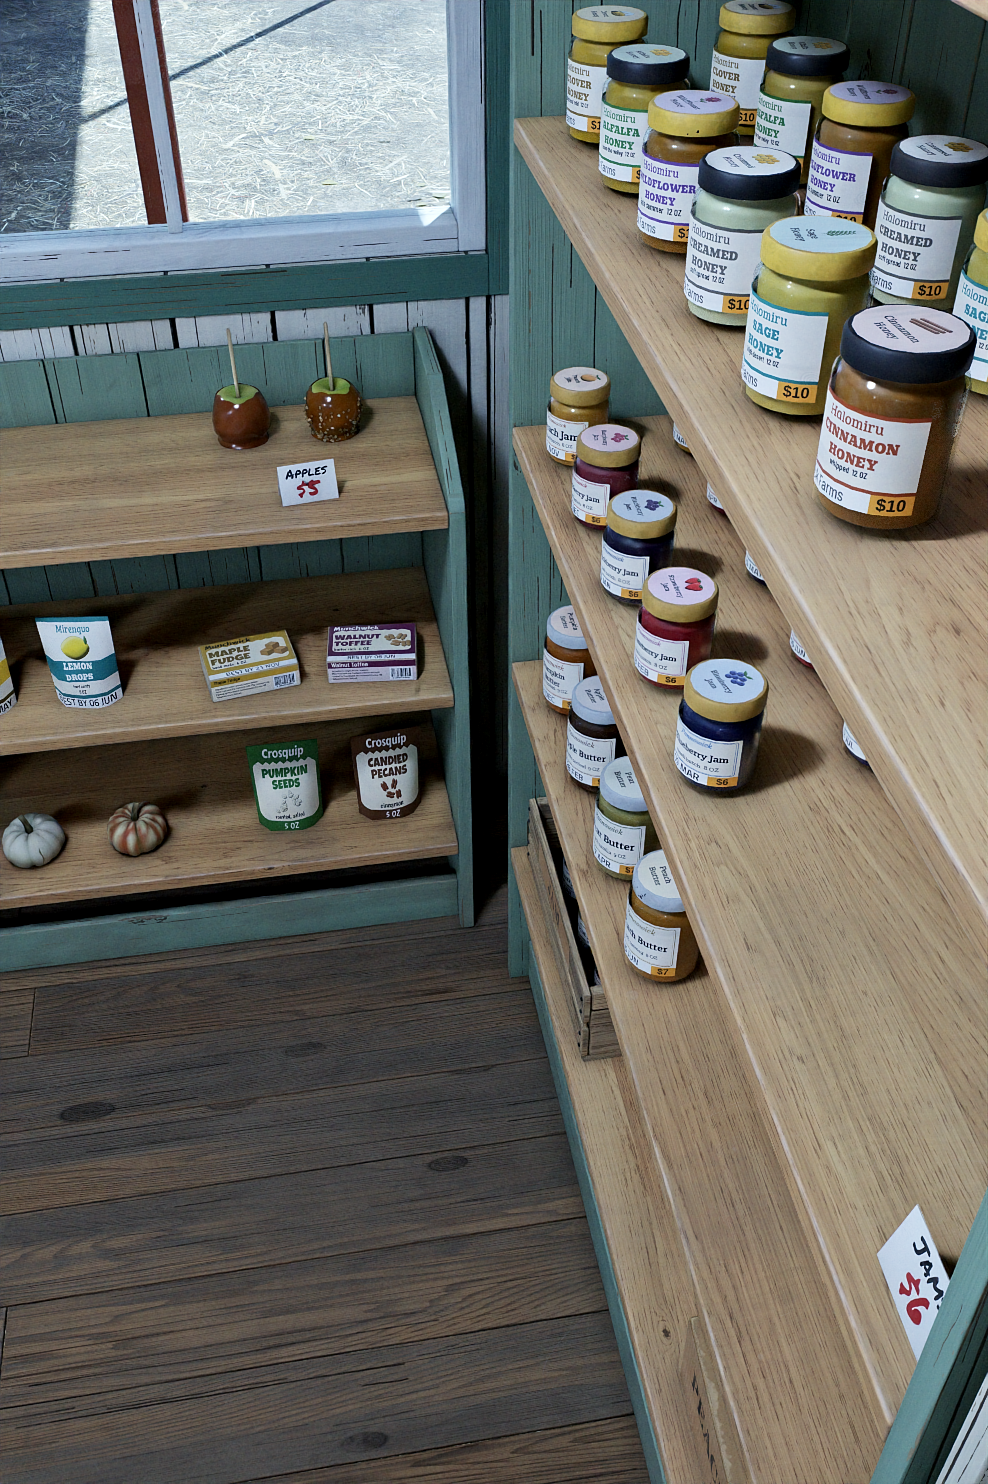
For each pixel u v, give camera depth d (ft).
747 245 3.125
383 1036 7.080
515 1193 6.391
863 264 2.731
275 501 6.046
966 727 2.163
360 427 6.564
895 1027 3.112
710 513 4.809
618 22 4.088
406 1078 6.882
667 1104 4.283
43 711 6.516
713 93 3.527
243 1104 6.770
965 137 3.565
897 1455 2.423
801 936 3.320
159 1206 6.350
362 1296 6.013
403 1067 6.932
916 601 2.427
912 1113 2.938
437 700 6.603
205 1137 6.629
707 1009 4.565
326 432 6.400
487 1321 5.924
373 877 7.942
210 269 6.346
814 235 2.772
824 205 3.632
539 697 5.833
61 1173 6.484
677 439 5.098
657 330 3.297
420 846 7.218
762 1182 4.074
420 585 7.307
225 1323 5.924
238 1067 6.938
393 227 6.377
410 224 6.403
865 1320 2.592
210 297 6.381
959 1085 2.992
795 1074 3.016
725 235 3.126
